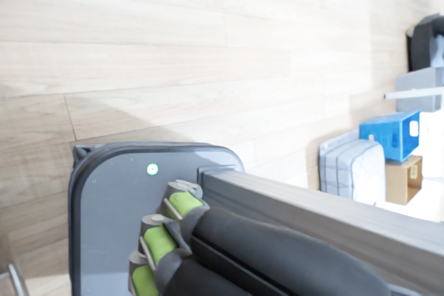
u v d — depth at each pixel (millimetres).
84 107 626
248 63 960
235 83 927
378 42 1677
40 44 563
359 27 1498
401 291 61
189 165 559
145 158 495
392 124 1390
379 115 1768
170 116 773
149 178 503
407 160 1517
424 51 1897
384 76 1777
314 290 59
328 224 295
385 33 1738
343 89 1427
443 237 236
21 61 545
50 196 593
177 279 79
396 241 234
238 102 942
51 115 585
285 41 1086
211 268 76
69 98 604
